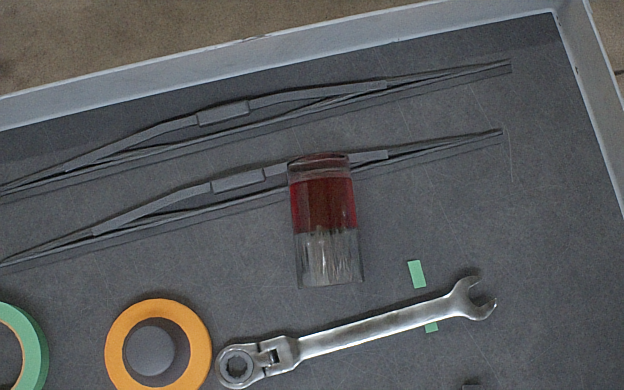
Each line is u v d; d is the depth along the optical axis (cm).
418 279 63.8
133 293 63.4
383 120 67.5
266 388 61.7
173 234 64.7
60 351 62.1
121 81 64.4
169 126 65.7
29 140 66.7
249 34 156.9
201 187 64.4
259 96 67.9
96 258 64.1
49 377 61.6
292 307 63.3
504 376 62.1
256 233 64.8
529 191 66.1
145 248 64.4
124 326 60.8
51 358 62.0
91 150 66.5
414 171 66.4
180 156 66.4
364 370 62.1
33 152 66.4
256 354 61.1
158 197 65.5
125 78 64.1
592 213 65.7
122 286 63.6
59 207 65.2
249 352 61.1
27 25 157.0
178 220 64.6
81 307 63.1
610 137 65.6
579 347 62.8
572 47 68.9
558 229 65.3
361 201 65.7
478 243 64.9
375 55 69.1
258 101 66.4
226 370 61.4
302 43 66.0
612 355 62.6
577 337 63.0
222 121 66.1
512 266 64.4
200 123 65.6
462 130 67.4
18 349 62.1
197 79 68.0
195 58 63.7
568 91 68.5
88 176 65.5
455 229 65.2
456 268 64.3
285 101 66.8
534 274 64.3
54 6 158.2
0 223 64.7
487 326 63.1
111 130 67.0
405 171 66.4
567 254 64.7
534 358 62.5
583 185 66.3
